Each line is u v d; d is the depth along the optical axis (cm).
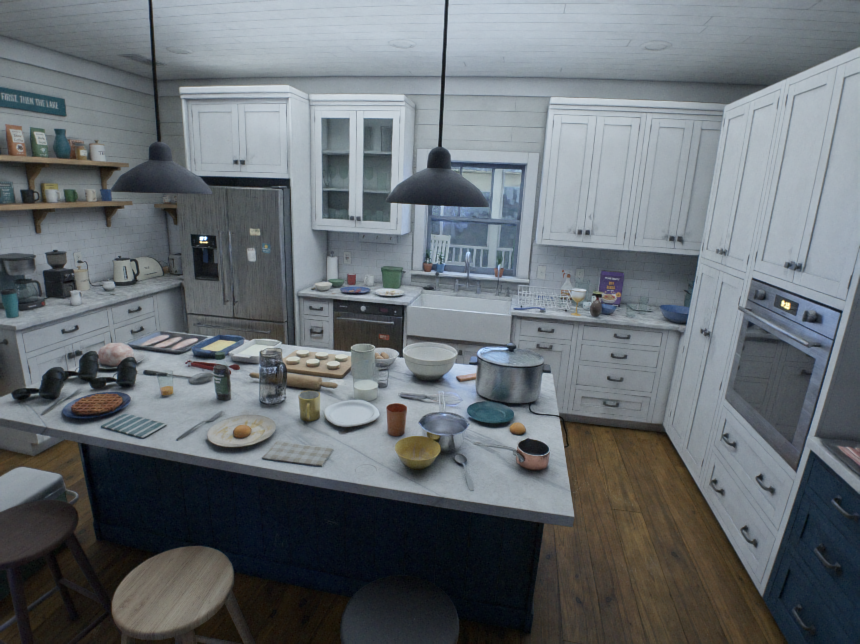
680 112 326.0
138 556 218.1
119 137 396.4
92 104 366.2
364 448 157.9
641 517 265.8
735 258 262.7
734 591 213.7
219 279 372.9
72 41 304.9
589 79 361.6
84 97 358.2
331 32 281.9
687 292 366.6
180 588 128.9
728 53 275.4
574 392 365.9
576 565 228.5
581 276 401.6
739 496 231.1
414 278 431.0
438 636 119.3
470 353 374.5
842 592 152.1
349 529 195.8
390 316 377.2
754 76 318.6
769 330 218.4
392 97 358.2
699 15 223.0
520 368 190.8
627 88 358.2
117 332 343.7
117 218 403.1
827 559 162.6
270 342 248.3
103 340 331.7
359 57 335.4
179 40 303.6
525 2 223.8
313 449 154.1
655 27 244.0
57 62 330.2
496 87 375.6
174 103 431.1
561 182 354.9
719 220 289.7
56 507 156.6
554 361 363.4
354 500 191.5
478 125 387.5
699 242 347.1
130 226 418.4
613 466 317.3
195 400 185.5
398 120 364.7
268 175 365.3
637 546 242.6
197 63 363.6
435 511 185.5
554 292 390.2
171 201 457.3
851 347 167.5
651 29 247.4
